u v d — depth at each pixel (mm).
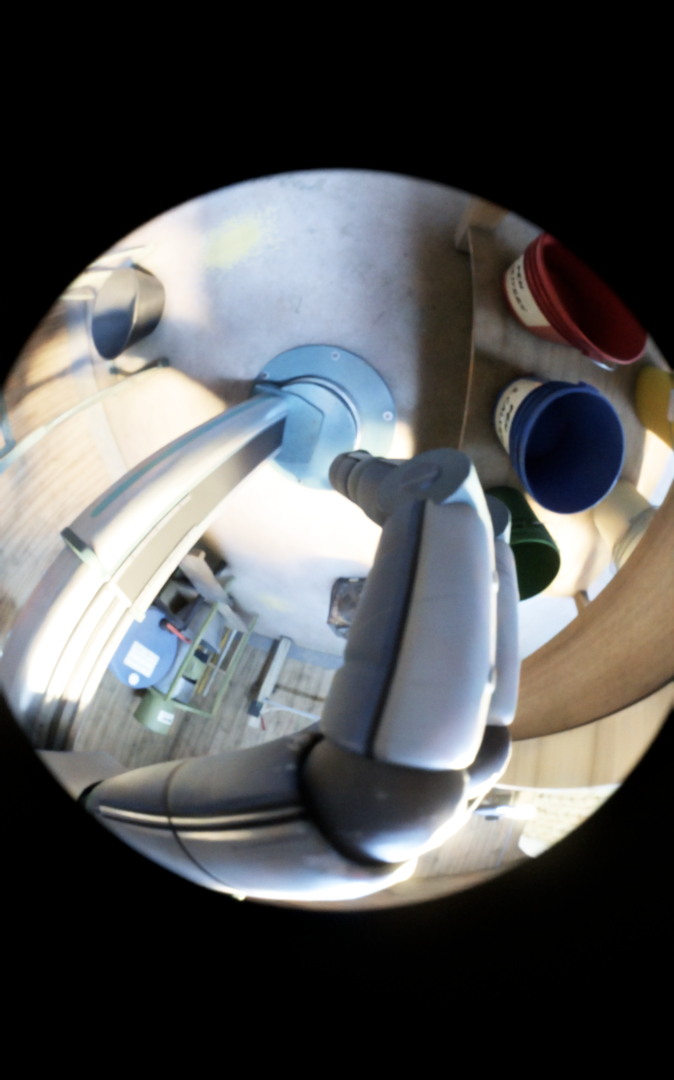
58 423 403
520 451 307
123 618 260
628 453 315
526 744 83
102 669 214
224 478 462
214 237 265
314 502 1044
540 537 394
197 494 387
